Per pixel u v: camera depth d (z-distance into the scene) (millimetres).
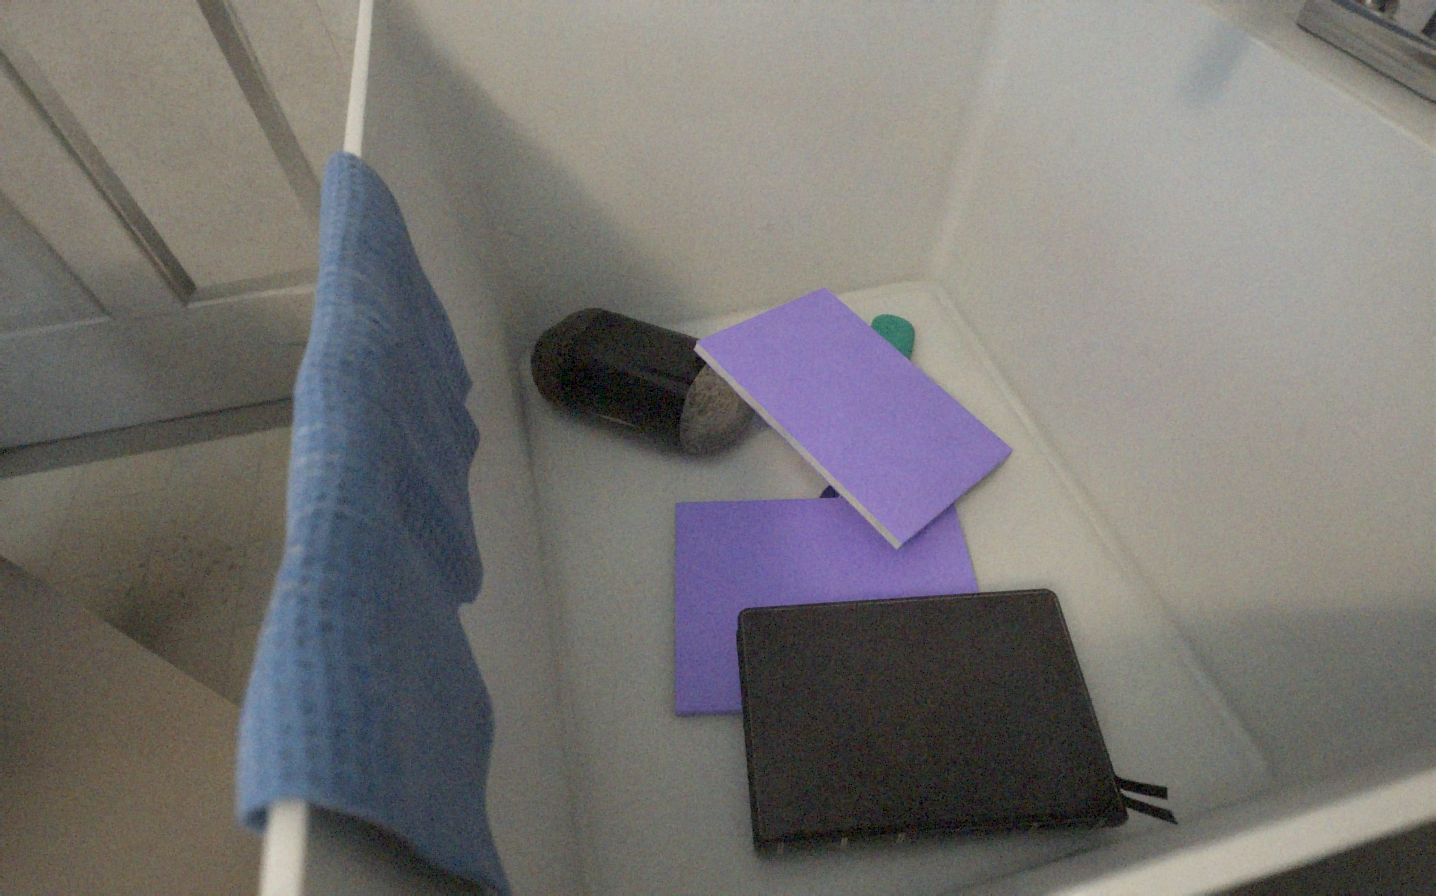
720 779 477
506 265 645
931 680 466
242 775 172
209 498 1257
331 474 221
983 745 446
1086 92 536
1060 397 619
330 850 174
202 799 720
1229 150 436
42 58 895
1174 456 512
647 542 588
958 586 552
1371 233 369
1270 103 408
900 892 437
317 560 201
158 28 901
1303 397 416
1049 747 446
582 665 525
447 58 516
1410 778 171
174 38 913
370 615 207
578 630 541
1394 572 385
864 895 436
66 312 1153
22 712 532
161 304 1178
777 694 461
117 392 1283
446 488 332
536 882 341
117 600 1139
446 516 301
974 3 581
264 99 995
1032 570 570
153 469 1296
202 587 1152
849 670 469
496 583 404
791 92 596
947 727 451
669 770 481
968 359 713
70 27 879
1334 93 375
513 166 583
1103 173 533
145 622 1116
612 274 680
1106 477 581
